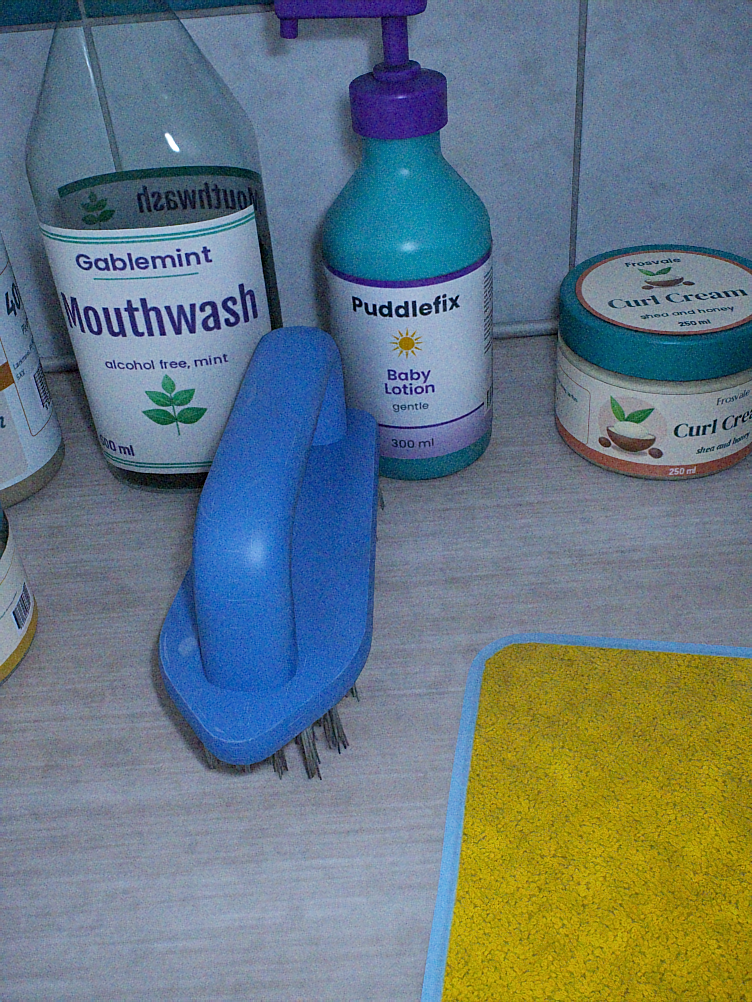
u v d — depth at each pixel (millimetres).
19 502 419
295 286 491
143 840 289
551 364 479
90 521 408
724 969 244
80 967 260
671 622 341
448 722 314
